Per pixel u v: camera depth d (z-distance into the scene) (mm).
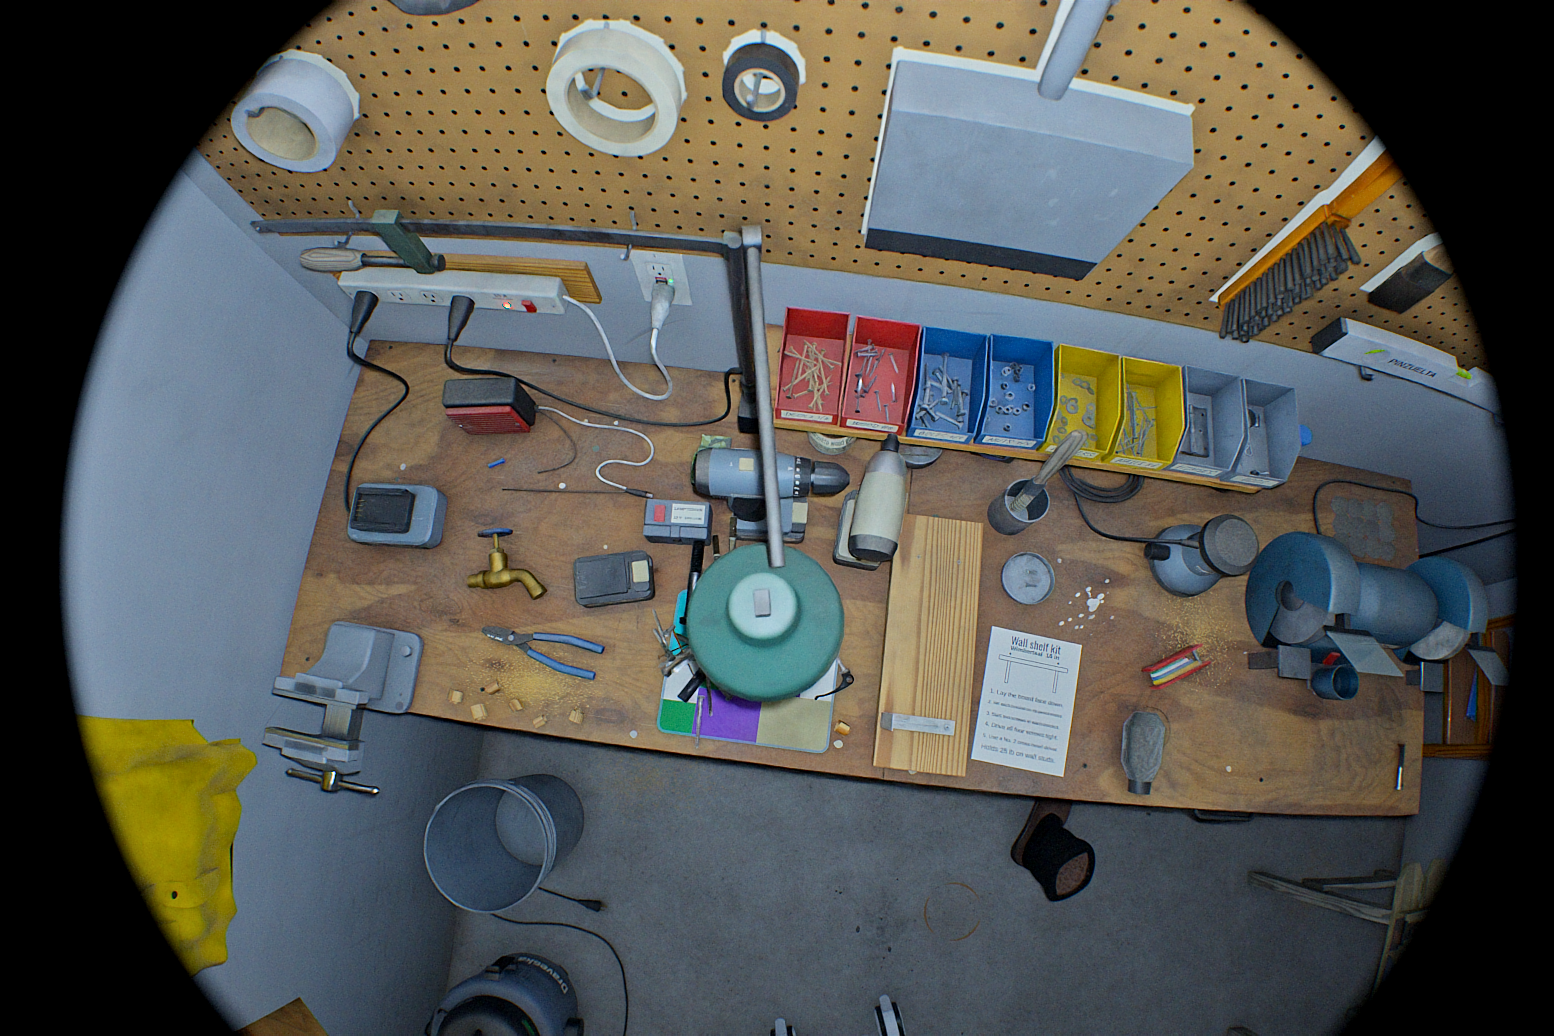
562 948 1699
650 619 990
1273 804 944
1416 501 1053
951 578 991
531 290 826
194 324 728
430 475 1032
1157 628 999
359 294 837
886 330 861
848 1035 1665
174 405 721
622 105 534
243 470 864
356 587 992
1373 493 1054
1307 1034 1647
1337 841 1777
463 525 1015
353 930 1223
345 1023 1179
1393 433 920
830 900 1740
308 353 961
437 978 1607
